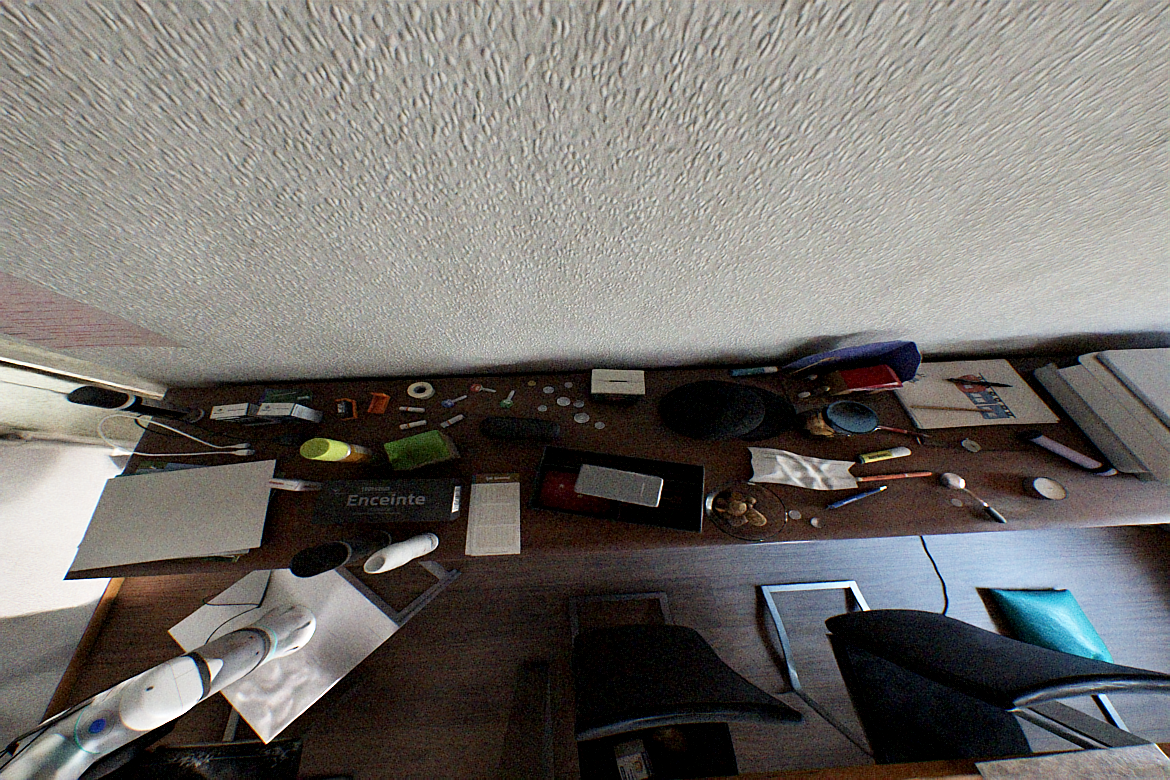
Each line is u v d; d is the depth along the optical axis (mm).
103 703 602
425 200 334
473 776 1278
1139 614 1547
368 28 209
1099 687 719
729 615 1531
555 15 207
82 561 604
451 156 292
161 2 194
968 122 283
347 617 987
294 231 366
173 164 288
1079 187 355
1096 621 1533
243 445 719
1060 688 716
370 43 216
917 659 914
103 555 609
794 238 412
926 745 1007
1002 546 1680
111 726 580
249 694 903
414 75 234
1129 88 263
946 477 696
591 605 1545
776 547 1669
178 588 1563
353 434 739
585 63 232
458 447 727
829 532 651
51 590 1359
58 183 300
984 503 670
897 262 469
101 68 223
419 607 1127
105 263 401
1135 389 671
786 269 473
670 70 238
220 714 1356
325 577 1036
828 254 445
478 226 370
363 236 377
